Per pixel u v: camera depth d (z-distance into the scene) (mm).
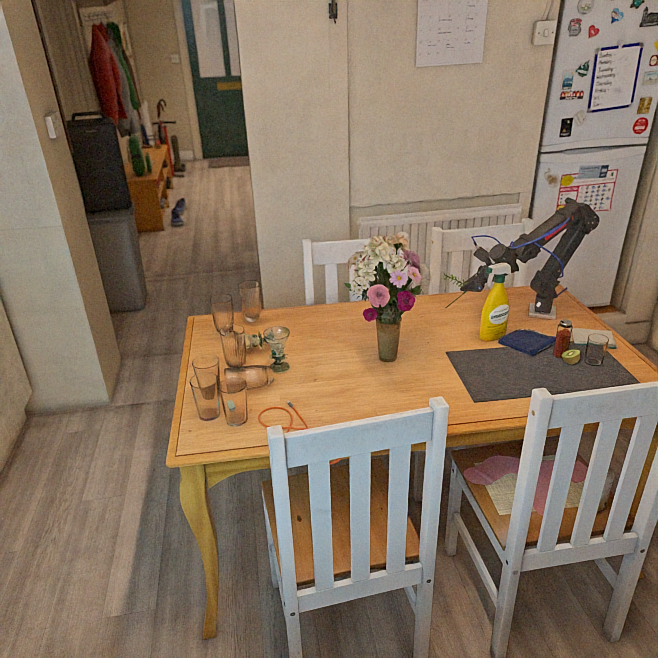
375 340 2088
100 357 2993
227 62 7300
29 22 2505
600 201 3057
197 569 2175
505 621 1745
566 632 1925
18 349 2858
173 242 5144
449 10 2427
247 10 2302
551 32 2514
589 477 1522
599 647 1881
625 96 2809
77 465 2688
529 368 1895
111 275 3866
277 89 2453
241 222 5554
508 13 2481
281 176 2627
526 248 2014
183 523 2367
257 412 1745
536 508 1774
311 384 1863
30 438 2869
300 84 2459
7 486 2590
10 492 2557
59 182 2640
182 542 2285
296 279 2879
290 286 2892
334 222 2770
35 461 2723
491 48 2536
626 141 2922
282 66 2415
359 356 1998
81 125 3508
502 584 1702
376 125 2609
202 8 7007
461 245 2385
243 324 2224
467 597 2041
